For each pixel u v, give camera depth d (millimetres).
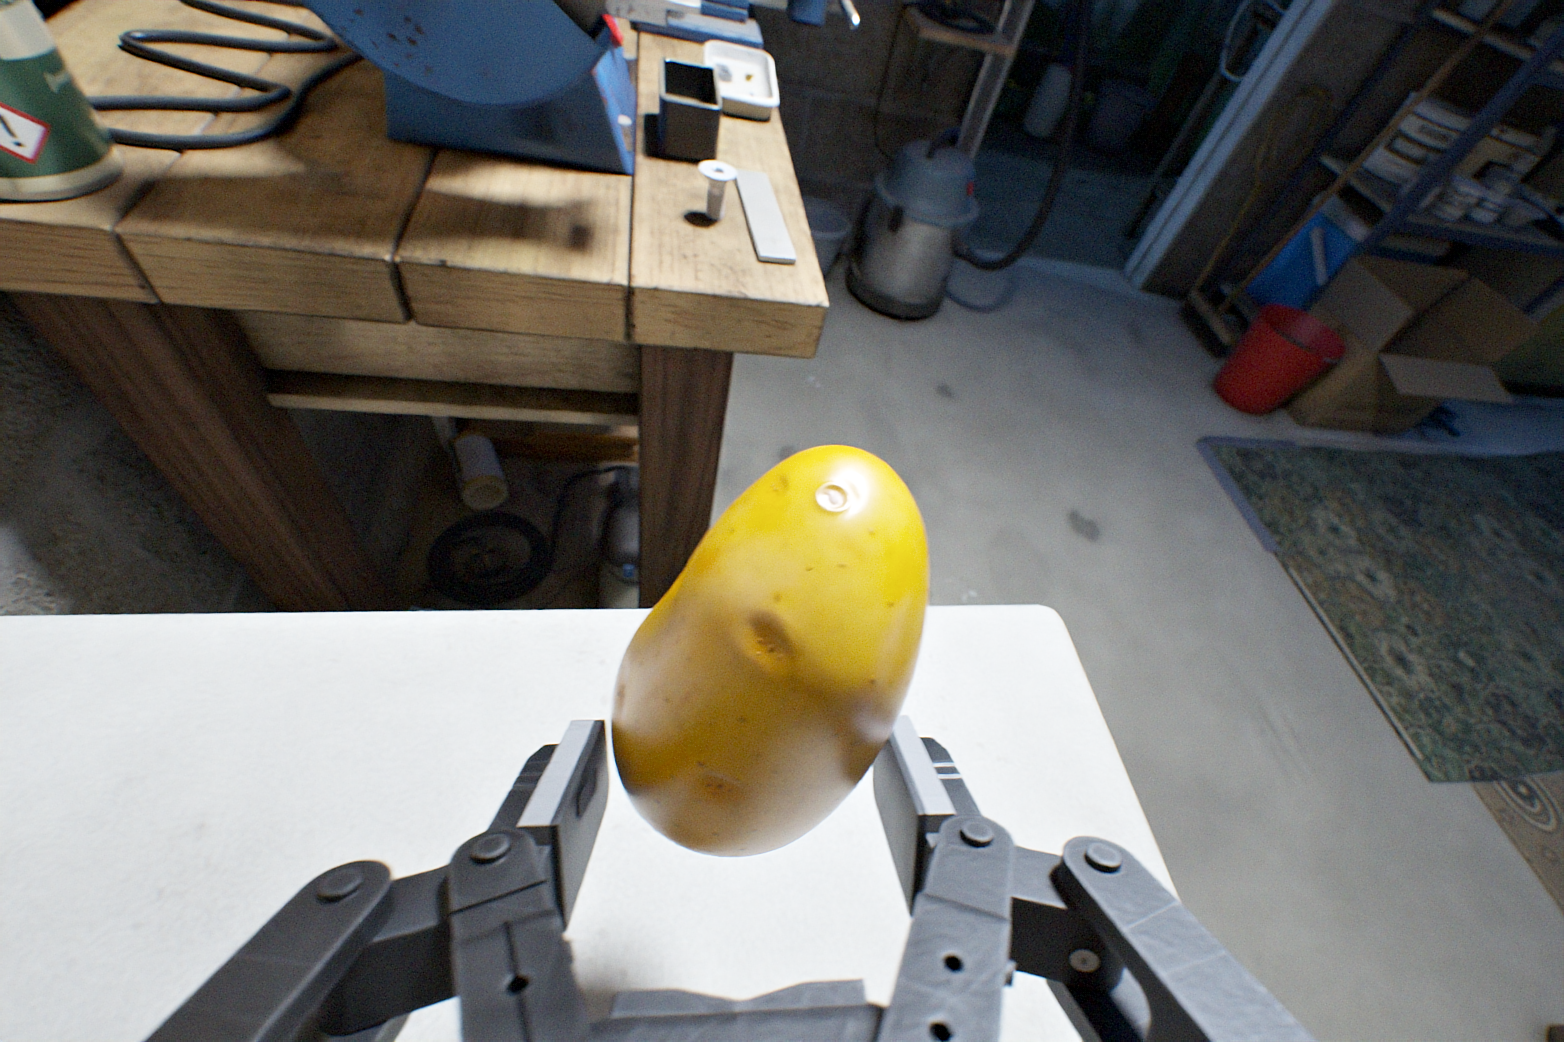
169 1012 182
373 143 413
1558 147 2202
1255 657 1491
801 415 1672
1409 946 1154
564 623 277
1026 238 1752
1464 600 1760
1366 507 1928
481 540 1000
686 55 613
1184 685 1401
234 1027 71
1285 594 1639
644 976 209
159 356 420
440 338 519
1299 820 1261
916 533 111
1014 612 331
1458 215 1933
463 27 313
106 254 330
